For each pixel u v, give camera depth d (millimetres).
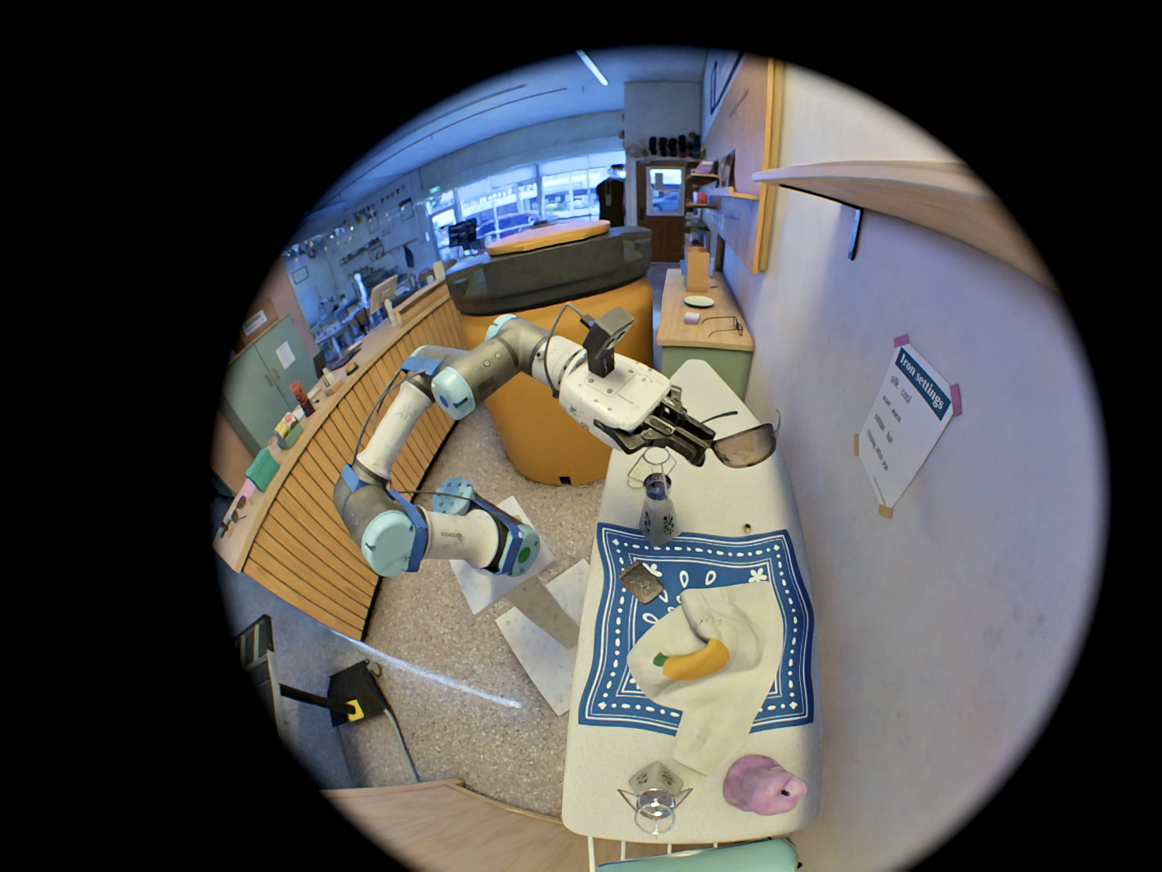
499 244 827
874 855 157
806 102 283
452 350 326
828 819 299
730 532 577
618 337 309
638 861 241
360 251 4439
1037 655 102
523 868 333
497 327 349
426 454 1749
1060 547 102
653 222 4157
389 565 266
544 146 3701
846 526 508
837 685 445
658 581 513
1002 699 122
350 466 309
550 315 1036
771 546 555
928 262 221
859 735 333
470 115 1825
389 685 1014
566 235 823
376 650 1109
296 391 730
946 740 169
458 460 1897
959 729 159
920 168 61
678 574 529
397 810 350
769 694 406
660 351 2649
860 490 467
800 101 301
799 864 206
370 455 302
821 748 343
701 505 612
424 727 929
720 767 341
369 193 3079
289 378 1244
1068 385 86
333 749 670
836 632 493
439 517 363
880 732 288
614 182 3601
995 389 175
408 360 339
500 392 1296
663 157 3109
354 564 1112
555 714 1069
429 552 337
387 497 299
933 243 198
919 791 164
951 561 247
